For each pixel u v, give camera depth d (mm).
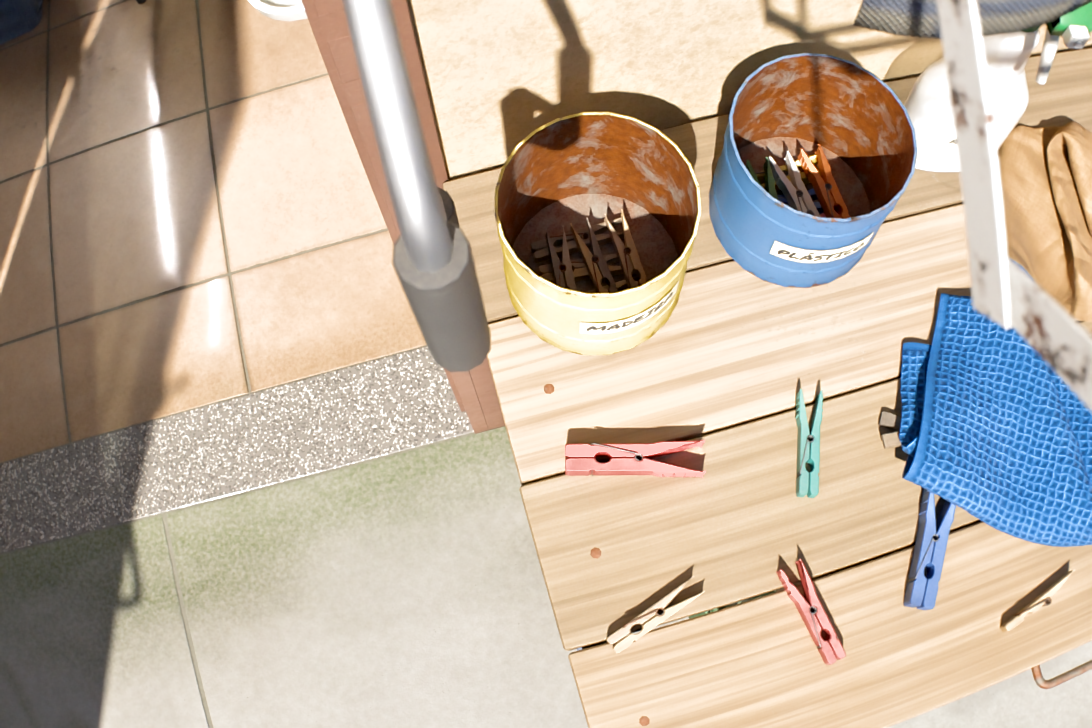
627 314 670
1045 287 757
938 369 717
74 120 1719
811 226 657
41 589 1467
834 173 783
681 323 750
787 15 699
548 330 716
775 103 739
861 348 744
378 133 272
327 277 1621
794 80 711
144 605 1464
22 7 1714
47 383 1569
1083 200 758
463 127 735
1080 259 740
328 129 1701
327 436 1544
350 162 1681
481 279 760
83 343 1589
